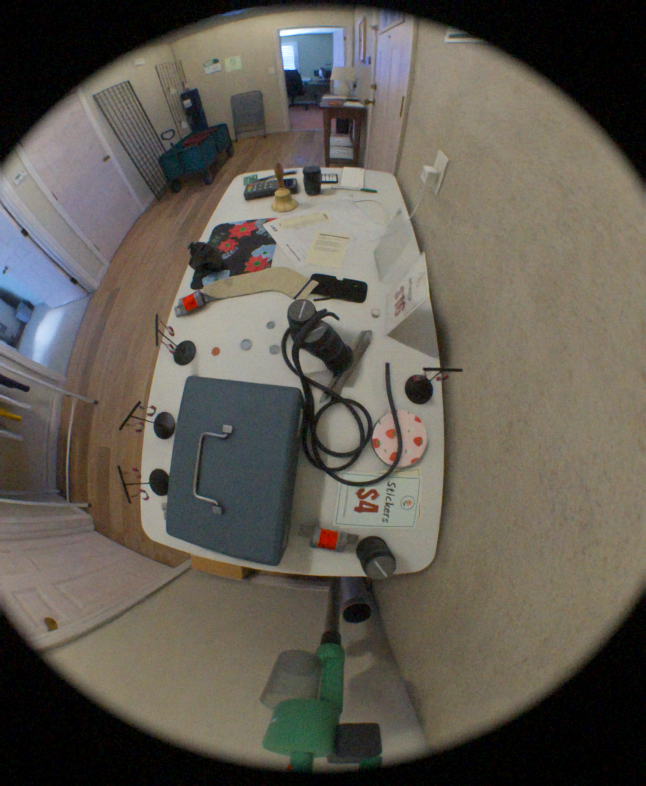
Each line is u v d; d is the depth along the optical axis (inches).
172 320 20.81
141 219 70.66
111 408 49.19
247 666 13.68
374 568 11.82
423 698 6.38
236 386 14.99
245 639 19.00
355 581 30.61
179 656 12.06
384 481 16.62
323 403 18.31
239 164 77.29
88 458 45.79
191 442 14.16
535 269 7.73
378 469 16.94
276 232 23.11
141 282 59.39
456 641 8.33
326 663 9.93
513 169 6.41
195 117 63.72
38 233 26.42
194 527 12.73
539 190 5.41
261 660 15.25
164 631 15.63
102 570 25.82
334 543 14.31
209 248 19.33
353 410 17.62
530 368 9.04
